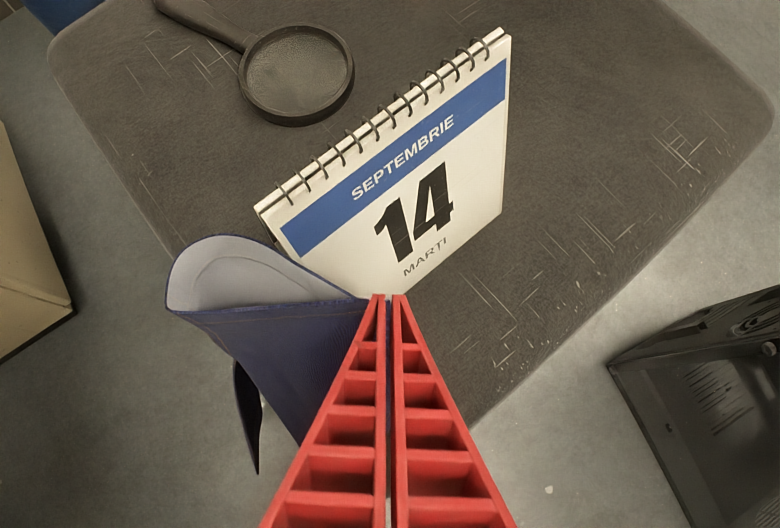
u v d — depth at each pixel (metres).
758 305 0.530
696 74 0.337
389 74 0.341
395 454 0.098
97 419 0.739
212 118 0.334
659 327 0.760
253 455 0.403
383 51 0.347
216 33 0.341
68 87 0.356
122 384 0.755
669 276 0.784
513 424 0.724
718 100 0.331
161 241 0.330
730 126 0.324
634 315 0.767
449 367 0.281
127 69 0.350
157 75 0.347
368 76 0.341
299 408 0.253
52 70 0.368
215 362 0.762
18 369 0.764
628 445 0.709
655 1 0.361
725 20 0.944
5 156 0.761
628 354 0.705
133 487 0.708
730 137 0.323
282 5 0.362
